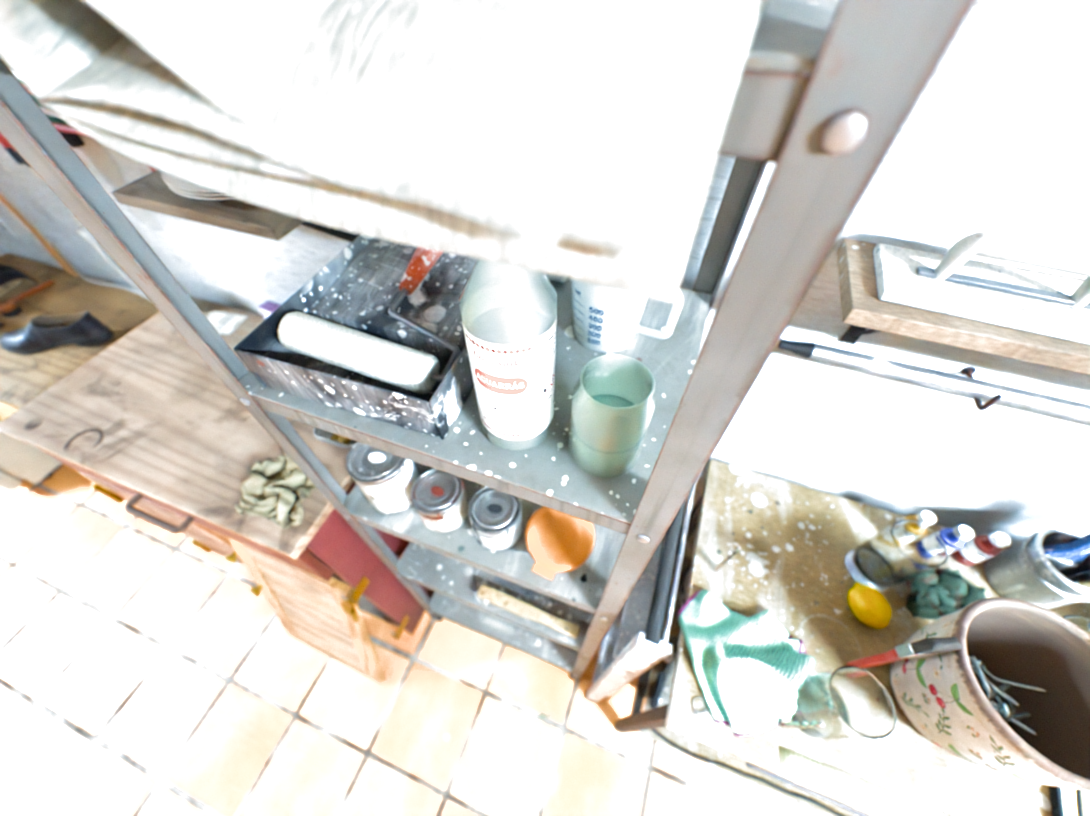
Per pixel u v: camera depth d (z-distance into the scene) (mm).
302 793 1190
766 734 628
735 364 224
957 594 723
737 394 239
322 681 1354
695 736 627
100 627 1452
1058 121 399
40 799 1185
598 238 131
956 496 782
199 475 841
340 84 149
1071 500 701
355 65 149
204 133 165
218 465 855
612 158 129
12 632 1443
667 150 125
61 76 169
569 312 600
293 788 1197
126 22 133
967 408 645
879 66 126
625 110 128
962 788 591
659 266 147
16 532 1660
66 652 1406
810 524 827
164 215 997
